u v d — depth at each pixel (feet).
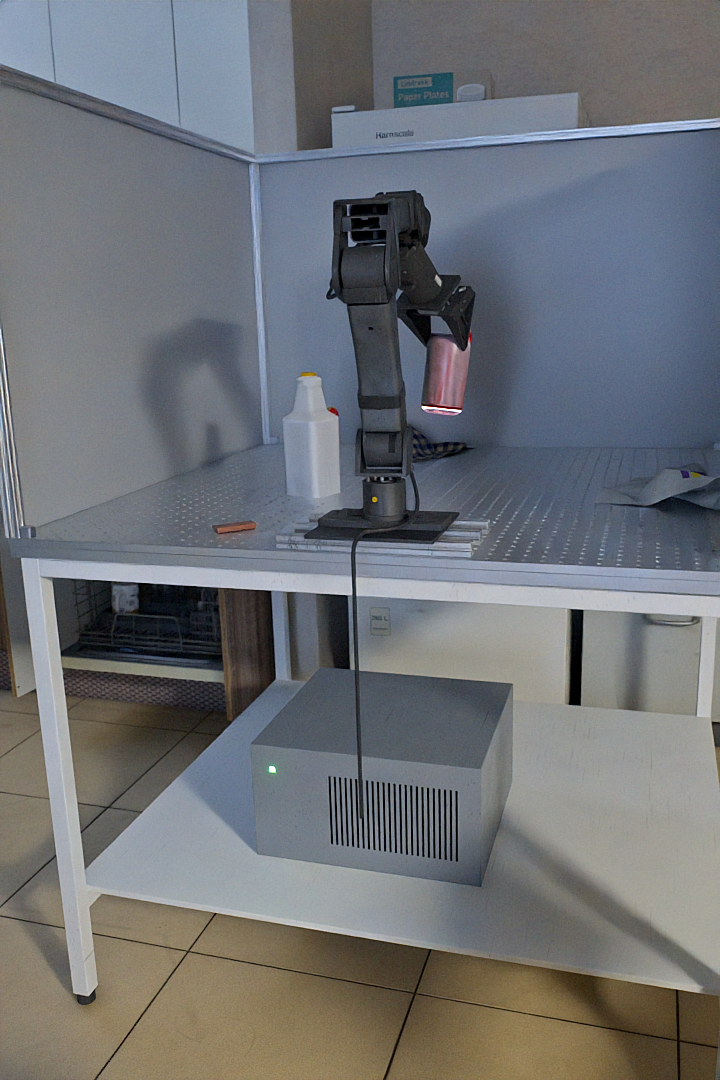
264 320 7.969
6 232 4.863
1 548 8.810
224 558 4.644
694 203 6.871
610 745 7.153
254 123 7.966
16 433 5.012
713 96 8.998
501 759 6.056
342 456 7.399
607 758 6.951
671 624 8.199
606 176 6.998
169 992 5.762
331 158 7.544
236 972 5.922
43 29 9.851
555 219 7.171
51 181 5.204
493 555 4.352
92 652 9.187
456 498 5.661
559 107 7.331
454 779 5.339
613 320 7.222
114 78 9.754
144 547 4.756
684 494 5.375
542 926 5.095
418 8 9.573
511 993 5.669
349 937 6.223
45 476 5.270
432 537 4.358
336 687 6.484
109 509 5.644
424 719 5.940
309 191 7.657
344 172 7.541
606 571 4.115
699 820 6.084
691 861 5.642
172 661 8.911
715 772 6.694
